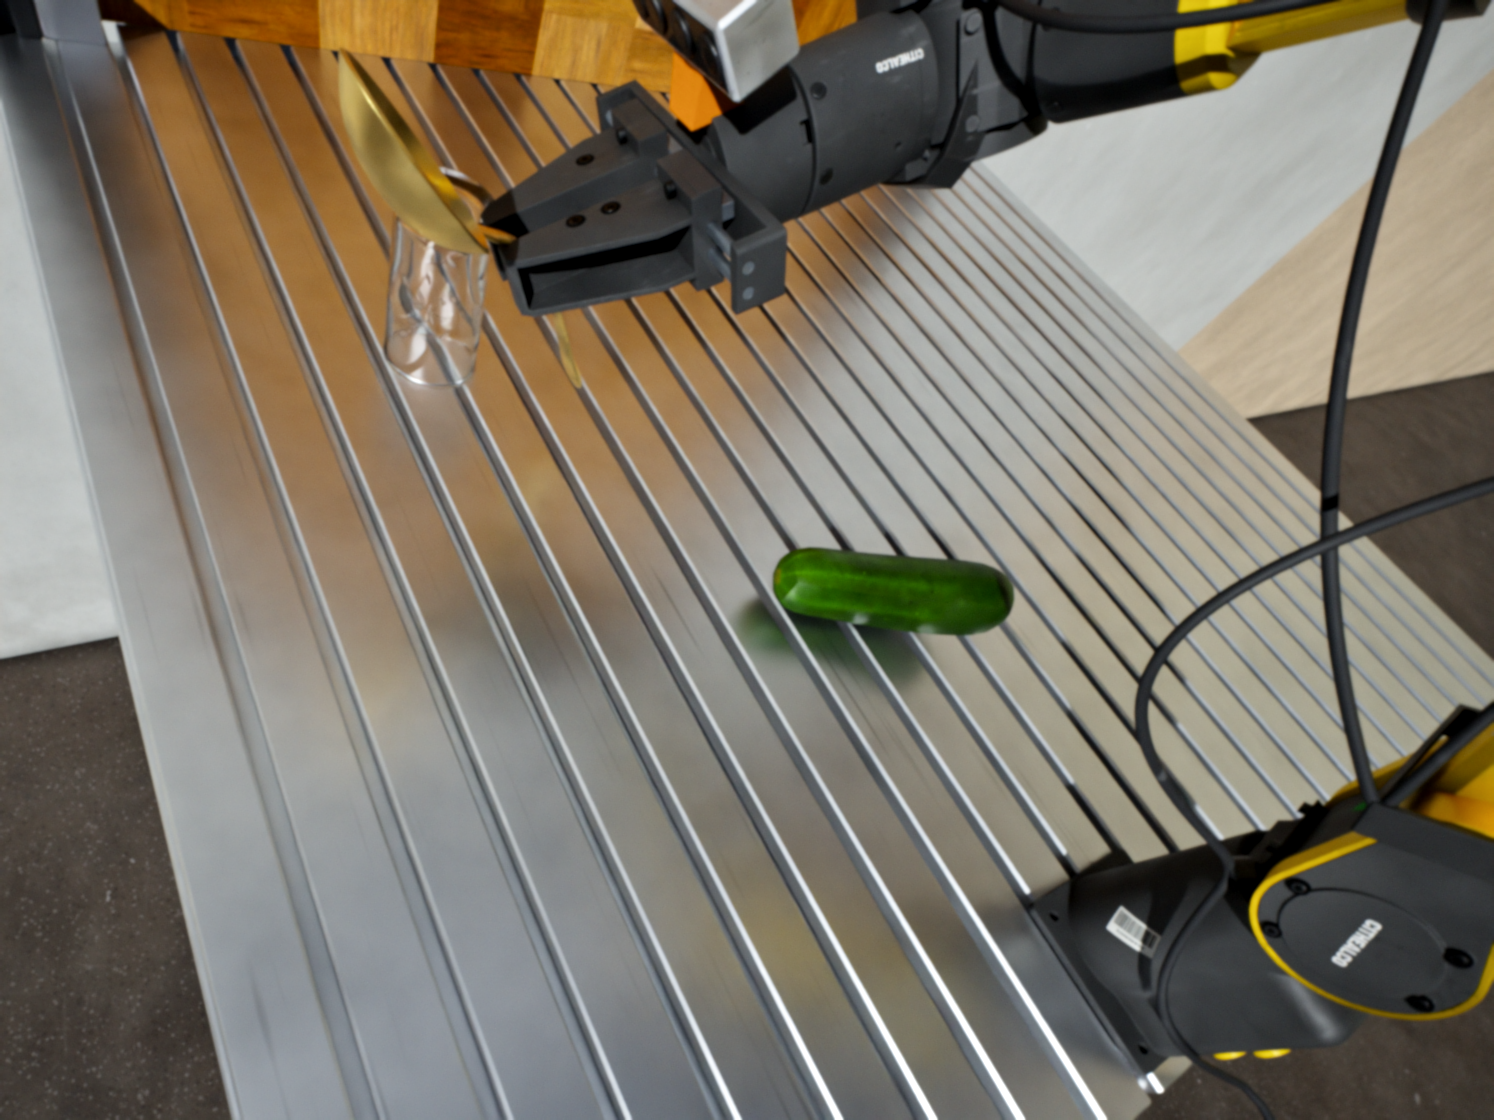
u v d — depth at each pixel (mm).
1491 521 3260
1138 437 686
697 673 398
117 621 334
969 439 595
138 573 335
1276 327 2293
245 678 337
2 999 976
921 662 461
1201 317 1993
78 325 395
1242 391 2706
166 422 395
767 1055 308
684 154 282
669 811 365
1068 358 722
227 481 373
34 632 1163
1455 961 244
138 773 1161
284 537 380
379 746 327
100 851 1093
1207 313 1987
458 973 291
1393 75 1408
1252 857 314
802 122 282
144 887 1086
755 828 375
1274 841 302
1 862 1051
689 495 466
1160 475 656
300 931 283
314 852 297
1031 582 523
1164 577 576
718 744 385
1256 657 557
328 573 363
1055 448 635
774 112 277
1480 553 3054
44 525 997
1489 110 1681
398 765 325
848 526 496
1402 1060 1602
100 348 391
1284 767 502
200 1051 1008
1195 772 473
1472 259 2518
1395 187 1814
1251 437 751
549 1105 277
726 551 451
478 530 404
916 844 393
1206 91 250
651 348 532
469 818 322
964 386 635
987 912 375
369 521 401
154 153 501
